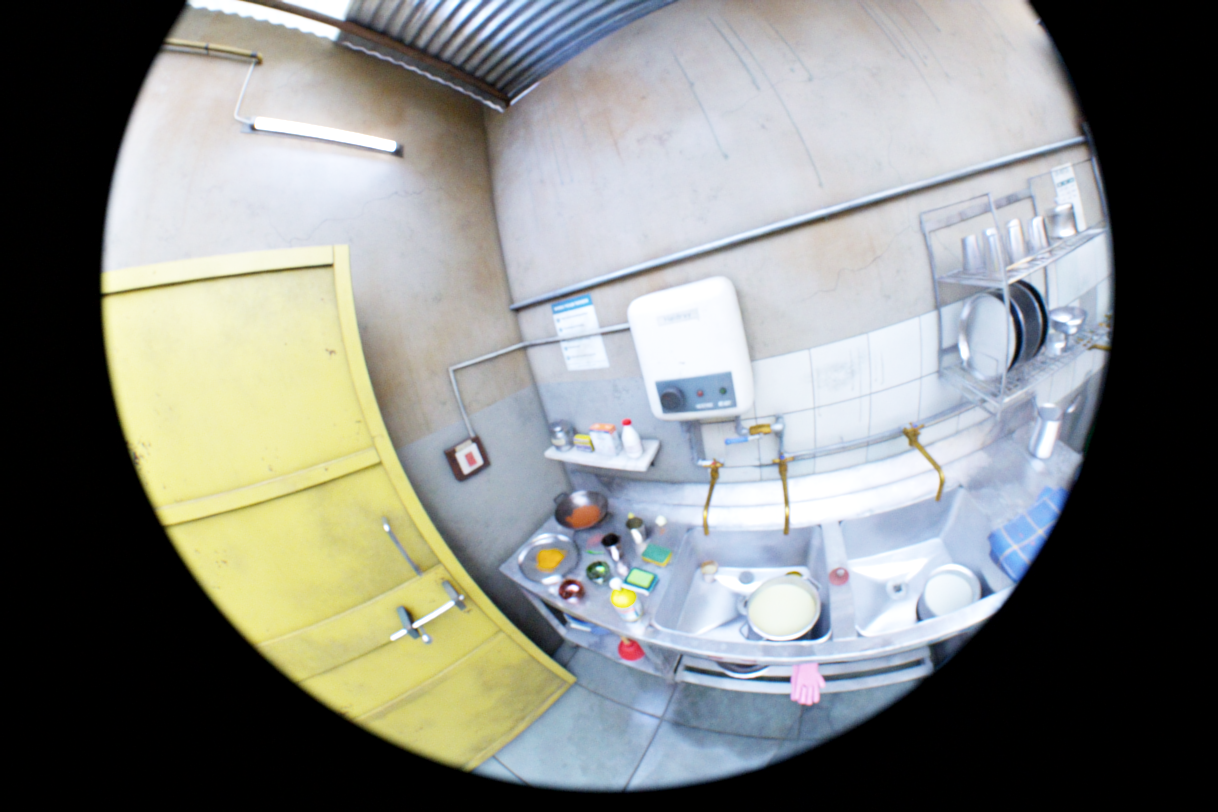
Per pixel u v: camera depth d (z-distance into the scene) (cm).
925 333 43.8
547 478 104.2
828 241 59.8
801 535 50.9
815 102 55.2
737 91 66.8
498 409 96.4
